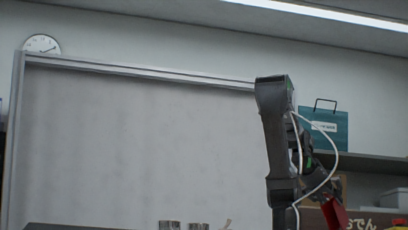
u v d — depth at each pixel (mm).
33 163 2800
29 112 2845
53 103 2886
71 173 2842
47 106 2877
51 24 5316
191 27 5674
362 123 5964
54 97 2893
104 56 5390
